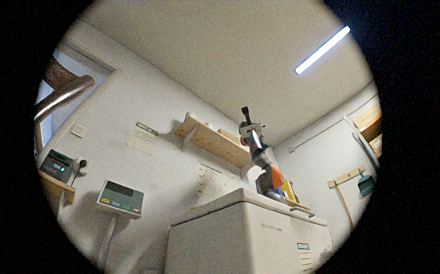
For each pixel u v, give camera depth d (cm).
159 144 133.3
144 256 78.9
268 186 127.0
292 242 63.2
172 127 156.1
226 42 178.5
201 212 74.8
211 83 216.8
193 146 160.6
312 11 146.9
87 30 150.4
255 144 71.2
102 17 154.1
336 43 168.8
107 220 77.9
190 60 194.5
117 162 100.8
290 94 226.1
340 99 227.6
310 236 77.2
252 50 184.1
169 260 75.3
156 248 85.7
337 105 236.1
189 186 128.8
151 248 84.0
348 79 202.1
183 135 155.2
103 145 100.5
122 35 171.0
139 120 133.6
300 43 174.4
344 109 226.1
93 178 85.2
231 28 167.3
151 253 82.2
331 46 172.5
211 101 237.9
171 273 68.7
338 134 219.1
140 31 168.9
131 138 118.3
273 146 311.3
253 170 213.7
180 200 115.9
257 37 173.1
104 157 96.6
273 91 223.6
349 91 216.0
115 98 129.0
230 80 213.2
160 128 144.6
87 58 136.5
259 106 243.1
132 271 70.1
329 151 220.0
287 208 76.6
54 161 60.3
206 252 59.3
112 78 137.2
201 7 152.6
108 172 93.2
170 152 136.2
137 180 103.2
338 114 231.7
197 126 143.8
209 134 153.7
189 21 162.7
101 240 70.2
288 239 62.6
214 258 54.7
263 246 50.8
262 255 48.0
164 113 160.2
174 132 152.7
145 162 114.9
